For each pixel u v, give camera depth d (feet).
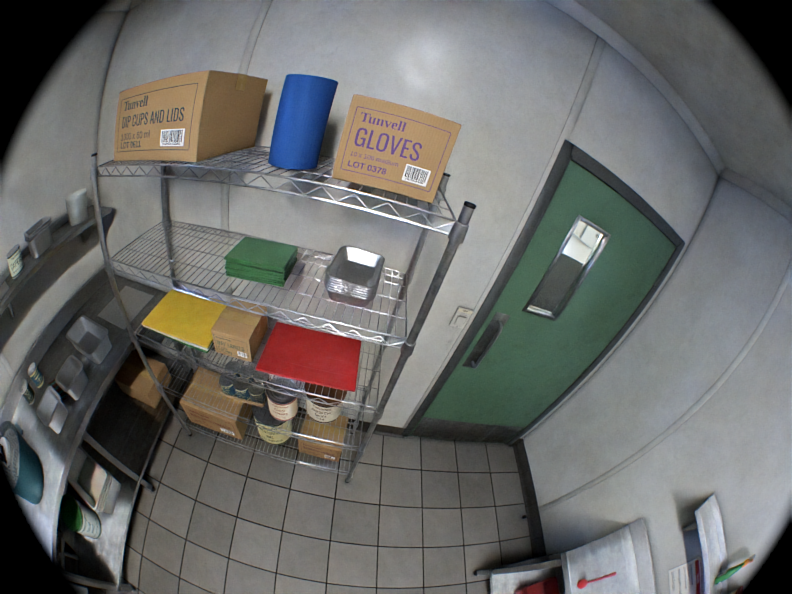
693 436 2.347
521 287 3.838
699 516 1.260
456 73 2.123
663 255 3.334
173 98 1.103
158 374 4.021
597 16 1.161
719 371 2.198
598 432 4.533
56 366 1.524
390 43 1.899
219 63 1.735
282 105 1.470
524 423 6.403
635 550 2.224
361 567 3.720
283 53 1.849
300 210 3.114
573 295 3.897
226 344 2.899
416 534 4.601
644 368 3.874
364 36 1.826
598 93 2.011
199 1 0.886
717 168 2.028
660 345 3.609
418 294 3.914
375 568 3.772
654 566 1.645
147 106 1.059
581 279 3.710
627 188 2.725
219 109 1.433
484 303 3.981
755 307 1.599
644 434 3.398
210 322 3.167
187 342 2.823
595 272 3.634
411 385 5.220
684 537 1.491
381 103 1.480
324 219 3.205
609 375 4.738
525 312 4.127
